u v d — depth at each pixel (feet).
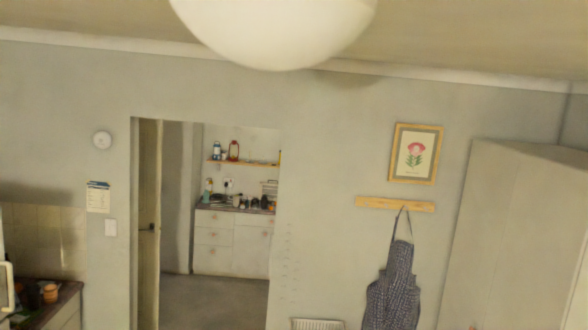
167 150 13.771
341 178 8.170
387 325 8.776
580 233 4.969
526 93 7.855
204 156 15.510
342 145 8.020
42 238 8.344
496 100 7.875
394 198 8.284
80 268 8.507
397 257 8.519
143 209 10.594
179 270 14.983
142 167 10.361
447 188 8.256
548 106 7.919
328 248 8.504
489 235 7.033
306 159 8.070
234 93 7.758
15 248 8.386
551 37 3.102
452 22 2.864
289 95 7.785
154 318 11.310
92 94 7.716
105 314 8.755
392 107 7.870
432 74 7.703
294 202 8.266
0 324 5.556
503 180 6.746
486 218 7.179
